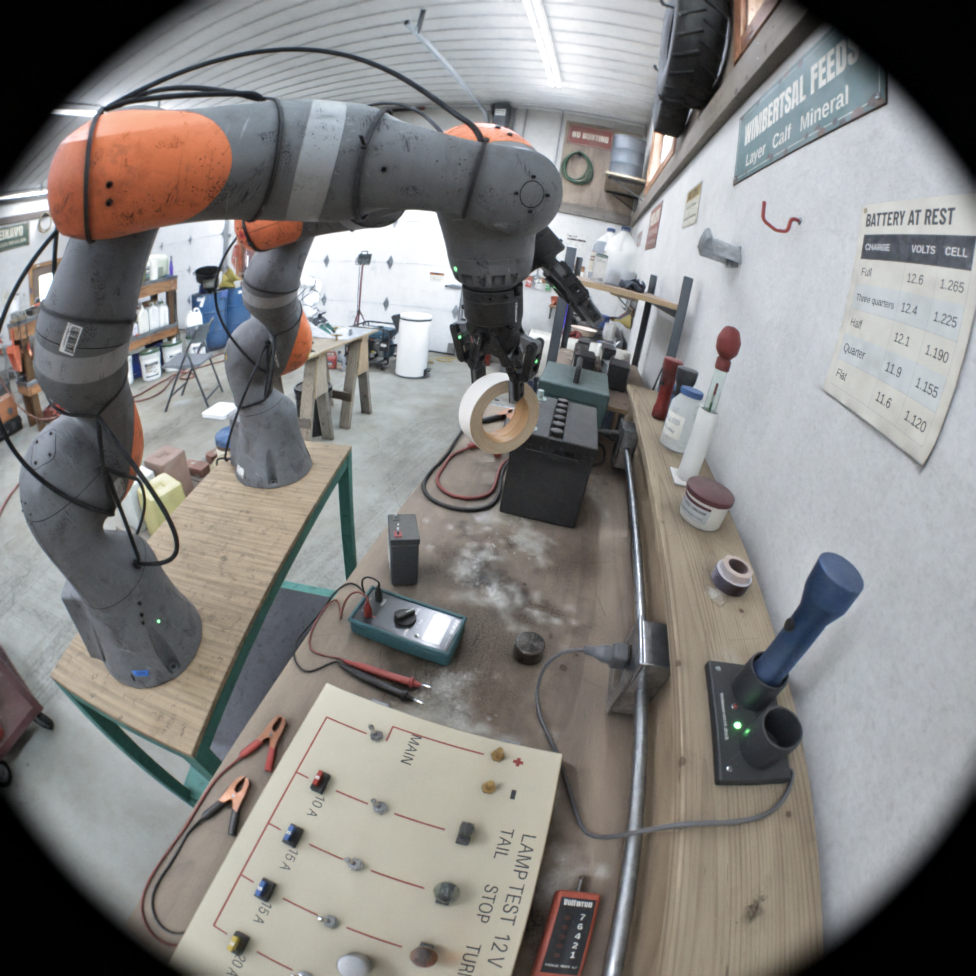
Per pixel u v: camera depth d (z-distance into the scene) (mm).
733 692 351
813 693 345
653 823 320
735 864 198
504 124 3761
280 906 211
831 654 340
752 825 228
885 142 217
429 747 416
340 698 450
